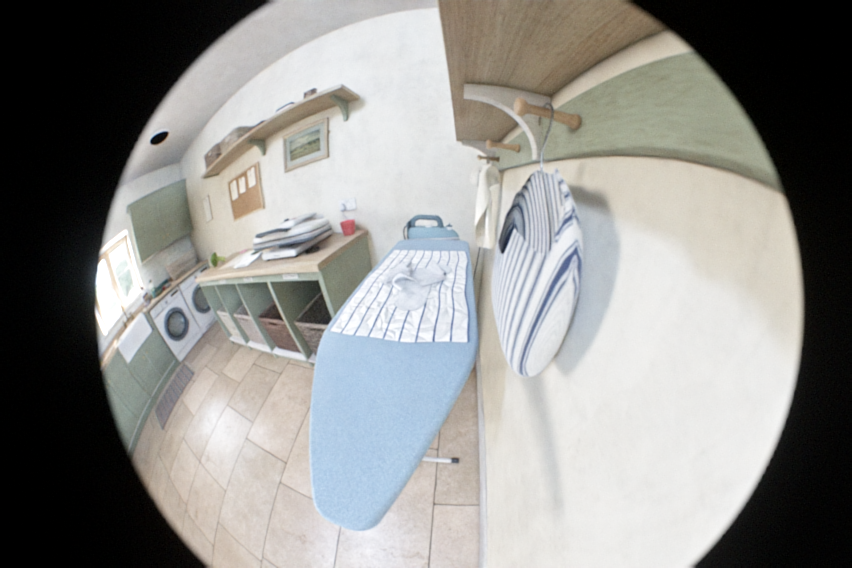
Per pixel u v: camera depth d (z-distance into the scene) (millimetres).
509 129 508
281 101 595
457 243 978
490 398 880
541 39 68
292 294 1106
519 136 405
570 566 77
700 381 59
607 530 77
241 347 1363
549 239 277
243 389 1001
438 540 507
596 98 104
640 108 58
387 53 526
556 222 232
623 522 66
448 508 657
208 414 669
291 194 1101
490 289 1072
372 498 168
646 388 117
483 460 795
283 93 551
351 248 1127
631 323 152
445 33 83
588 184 206
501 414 650
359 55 501
